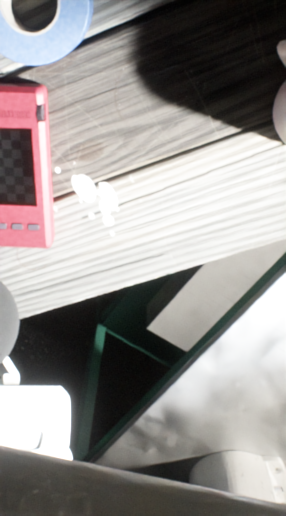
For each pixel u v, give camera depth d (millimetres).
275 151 444
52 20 401
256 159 448
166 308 1138
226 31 398
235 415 763
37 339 1611
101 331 1271
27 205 456
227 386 735
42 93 410
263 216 475
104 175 463
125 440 802
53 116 438
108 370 1661
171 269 509
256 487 756
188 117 433
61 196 481
